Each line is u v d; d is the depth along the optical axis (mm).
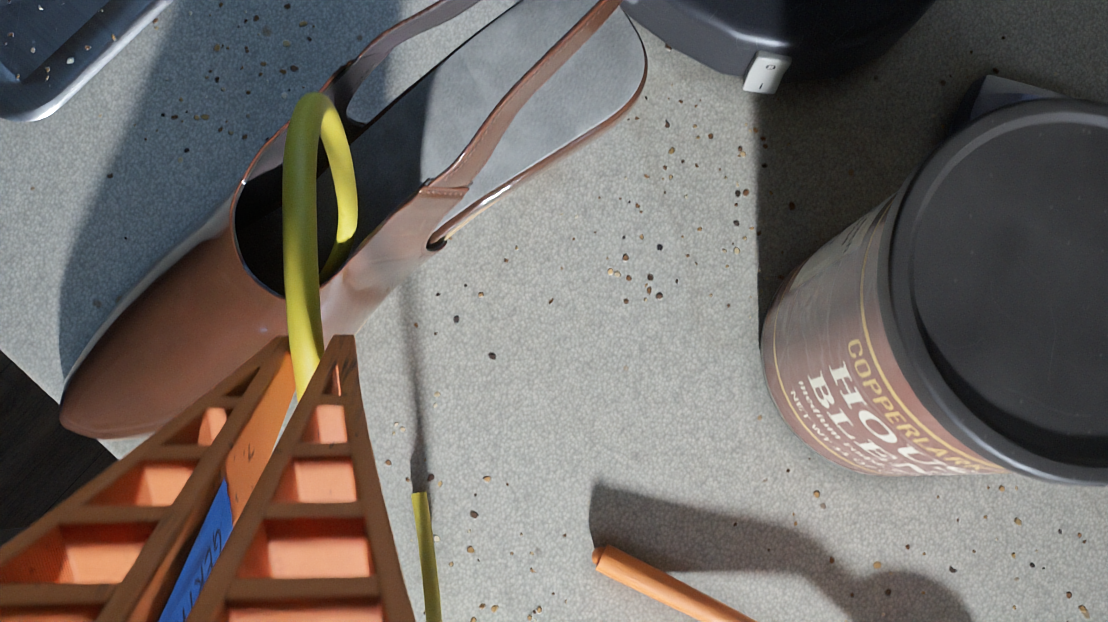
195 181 377
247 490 139
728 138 391
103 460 1239
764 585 360
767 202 387
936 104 399
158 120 380
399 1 395
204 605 99
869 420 291
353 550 117
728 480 366
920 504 369
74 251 369
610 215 383
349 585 102
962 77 402
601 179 386
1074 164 248
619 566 348
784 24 355
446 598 353
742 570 361
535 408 368
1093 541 369
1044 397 236
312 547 117
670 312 377
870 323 262
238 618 101
